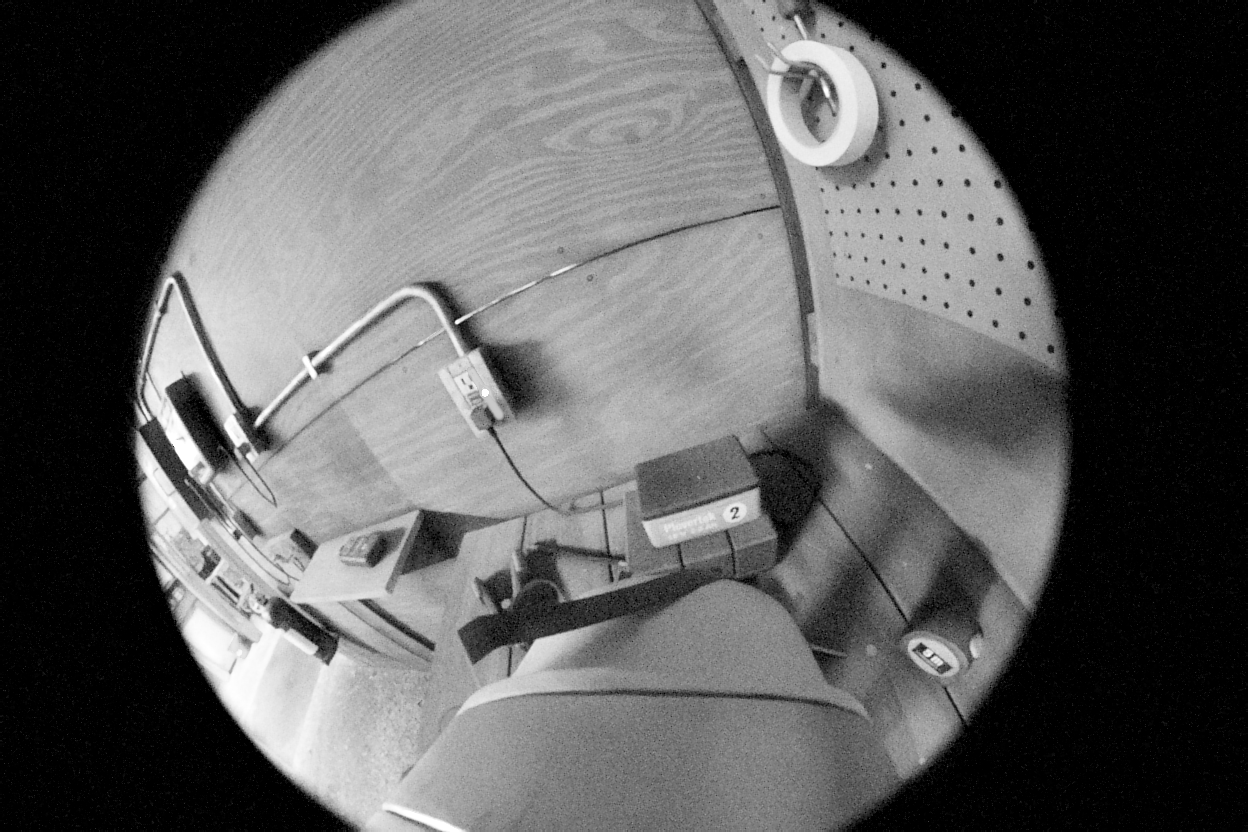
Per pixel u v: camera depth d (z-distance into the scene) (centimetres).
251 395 39.6
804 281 41.0
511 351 43.7
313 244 30.3
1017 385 10.4
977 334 13.5
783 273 40.5
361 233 31.6
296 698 96.1
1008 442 12.1
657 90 26.4
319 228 29.4
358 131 23.3
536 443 51.6
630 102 27.4
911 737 8.8
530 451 52.3
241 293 29.8
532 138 29.2
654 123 29.2
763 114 27.7
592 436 51.9
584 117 28.3
